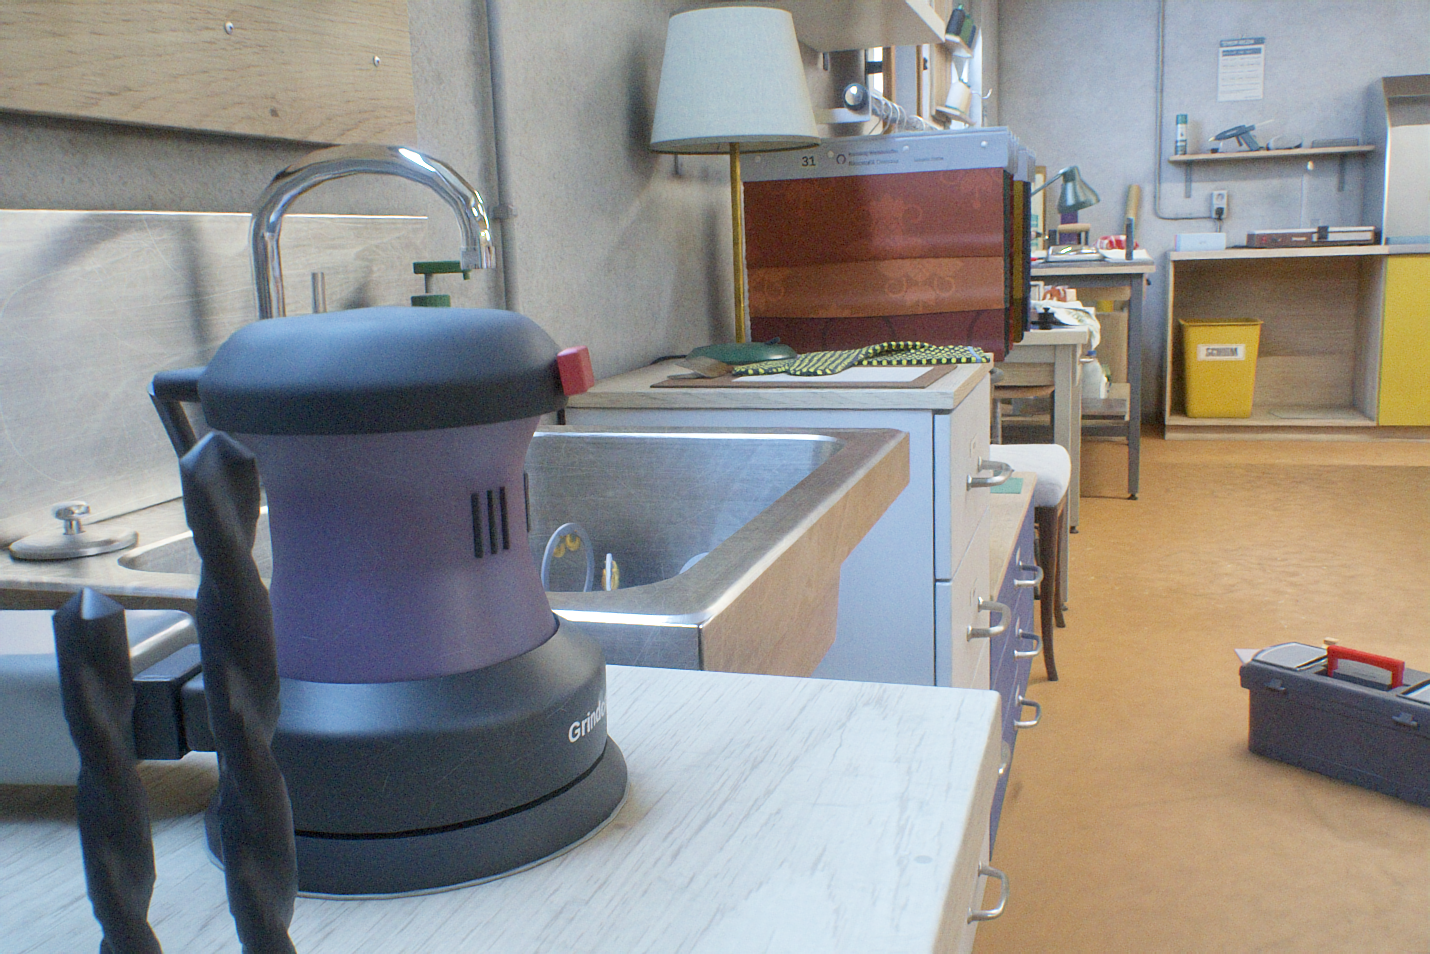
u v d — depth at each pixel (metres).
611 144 1.659
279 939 0.185
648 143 1.789
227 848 0.183
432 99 1.228
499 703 0.339
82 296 0.802
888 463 1.003
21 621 0.405
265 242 0.915
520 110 1.407
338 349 0.325
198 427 0.906
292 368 0.325
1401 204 6.171
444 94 1.249
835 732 0.428
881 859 0.339
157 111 0.837
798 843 0.350
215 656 0.178
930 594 1.413
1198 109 6.462
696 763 0.406
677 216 1.911
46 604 0.666
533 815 0.346
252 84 0.927
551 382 0.349
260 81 0.936
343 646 0.339
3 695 0.366
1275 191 6.425
